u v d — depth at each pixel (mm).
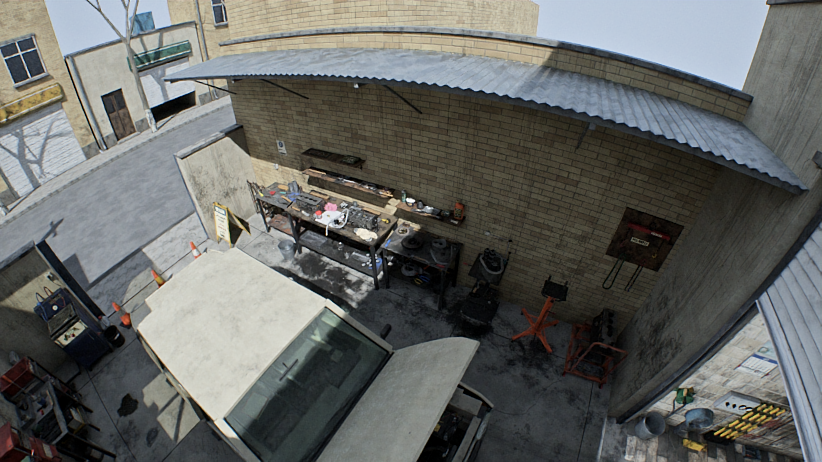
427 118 3297
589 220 2984
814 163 934
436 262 3736
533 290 3873
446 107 3118
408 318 4040
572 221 3095
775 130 1289
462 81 1934
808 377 776
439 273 4273
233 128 4882
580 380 3190
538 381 3243
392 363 2465
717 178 2041
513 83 1919
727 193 1839
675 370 2033
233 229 5527
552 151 2816
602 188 2736
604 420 2753
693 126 1479
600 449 2504
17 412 1628
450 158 3440
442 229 4078
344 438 1883
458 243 4002
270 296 2511
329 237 4944
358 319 4022
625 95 1848
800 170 1040
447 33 2659
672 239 2548
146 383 2976
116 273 4466
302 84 3854
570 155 2741
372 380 2454
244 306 2398
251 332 2204
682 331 2014
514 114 2809
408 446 1418
